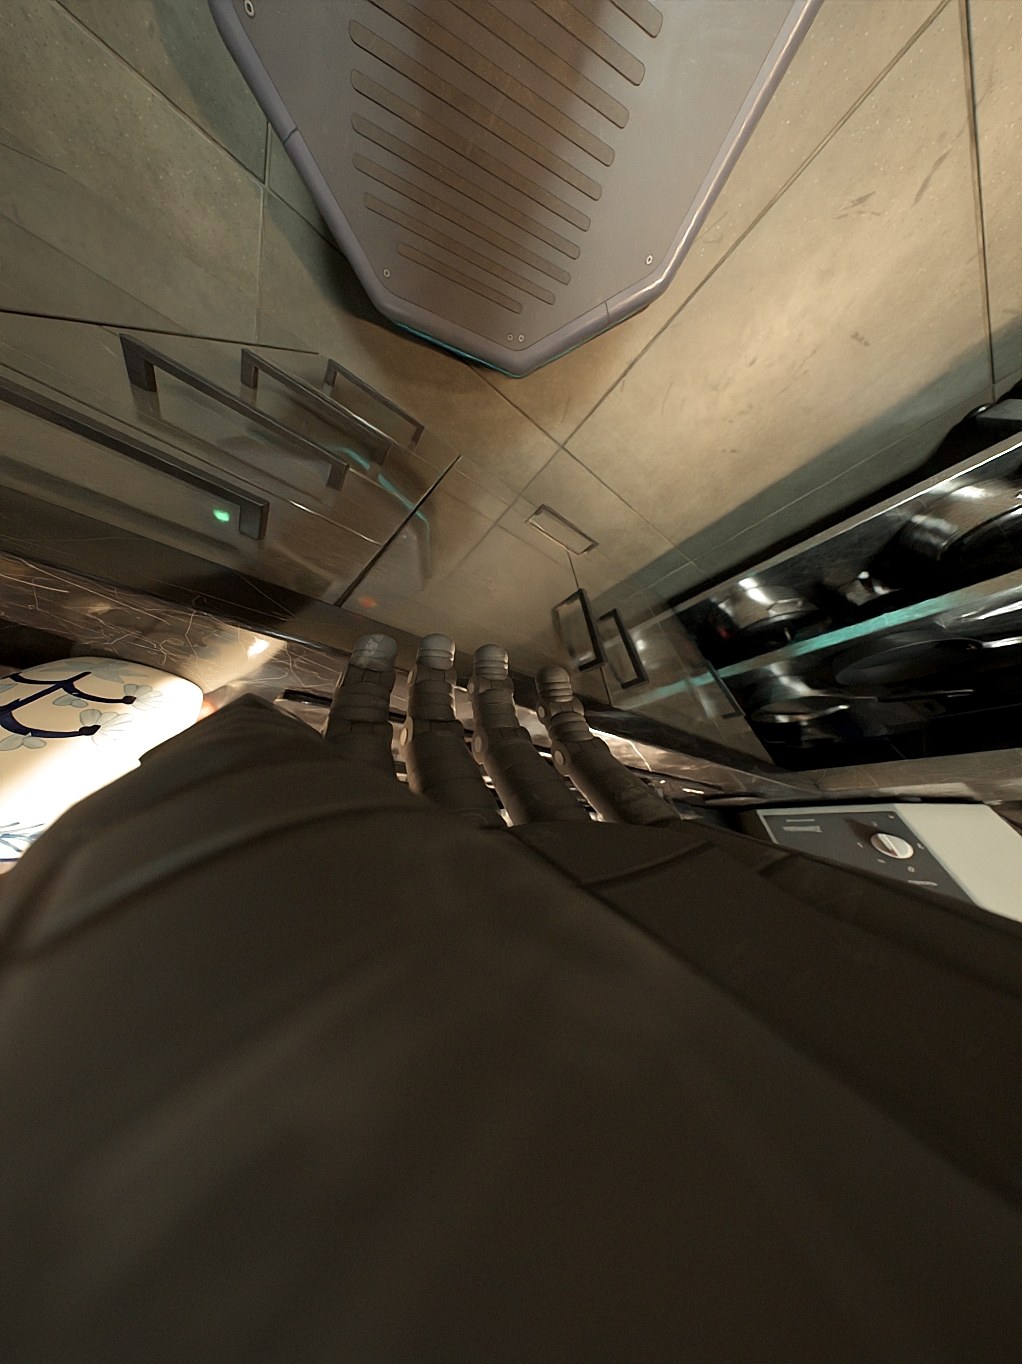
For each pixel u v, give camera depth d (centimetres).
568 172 30.8
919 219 43.8
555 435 68.2
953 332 53.2
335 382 46.9
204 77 36.8
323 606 15.9
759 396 61.4
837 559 76.7
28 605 12.1
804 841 57.1
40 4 33.7
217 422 25.1
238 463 23.6
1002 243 45.3
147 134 39.9
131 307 28.1
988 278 48.1
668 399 62.2
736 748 49.6
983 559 62.1
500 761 8.1
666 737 29.8
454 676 10.9
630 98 27.7
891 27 33.7
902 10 33.0
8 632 13.9
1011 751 39.4
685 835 5.0
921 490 62.1
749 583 84.4
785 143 39.3
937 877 45.1
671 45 25.8
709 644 106.2
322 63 26.8
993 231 44.5
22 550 10.3
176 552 13.2
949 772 42.2
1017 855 44.8
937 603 52.3
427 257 35.5
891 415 63.6
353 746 6.5
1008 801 54.6
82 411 18.5
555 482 77.1
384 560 26.6
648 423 65.9
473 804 6.0
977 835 47.1
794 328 53.3
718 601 90.9
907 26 33.6
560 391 61.5
